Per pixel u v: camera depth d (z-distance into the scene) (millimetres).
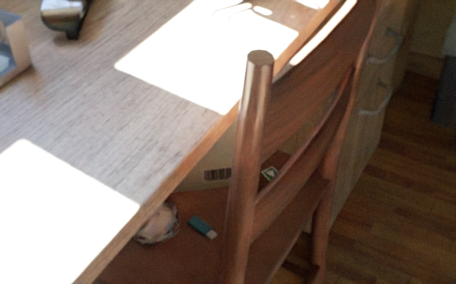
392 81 1782
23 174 571
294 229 895
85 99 660
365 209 1534
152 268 849
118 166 574
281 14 791
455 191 1571
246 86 477
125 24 786
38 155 591
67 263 487
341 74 642
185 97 657
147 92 666
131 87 675
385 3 1206
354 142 1377
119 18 799
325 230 1063
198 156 606
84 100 659
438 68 1932
